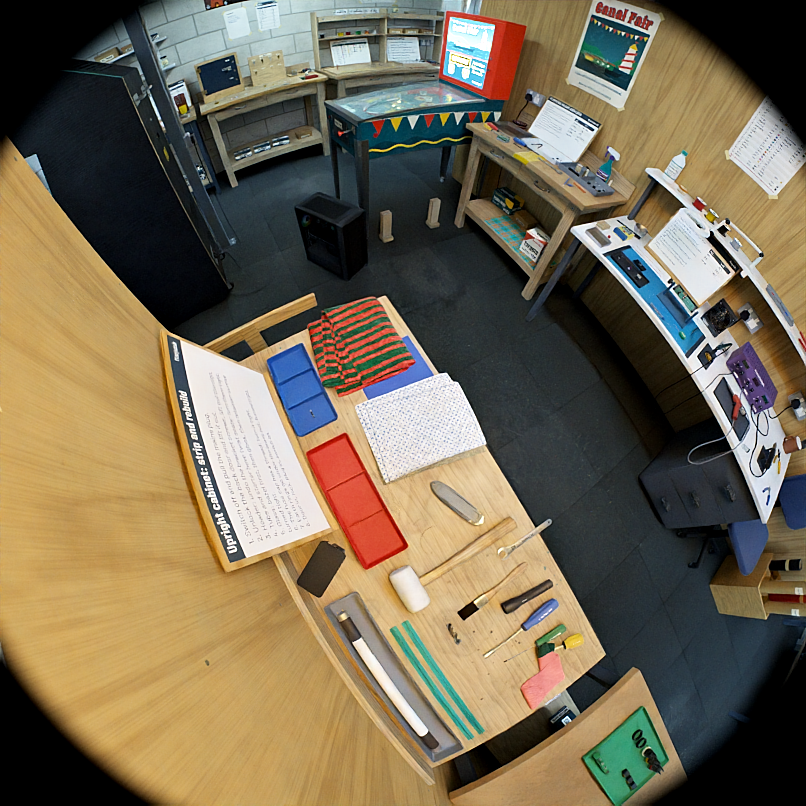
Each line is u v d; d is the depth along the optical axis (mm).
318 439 727
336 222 1553
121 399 316
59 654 85
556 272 1501
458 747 441
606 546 1428
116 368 325
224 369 604
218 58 1391
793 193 469
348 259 1816
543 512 1499
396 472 686
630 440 1667
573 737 419
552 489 1546
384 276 2020
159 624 198
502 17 1021
